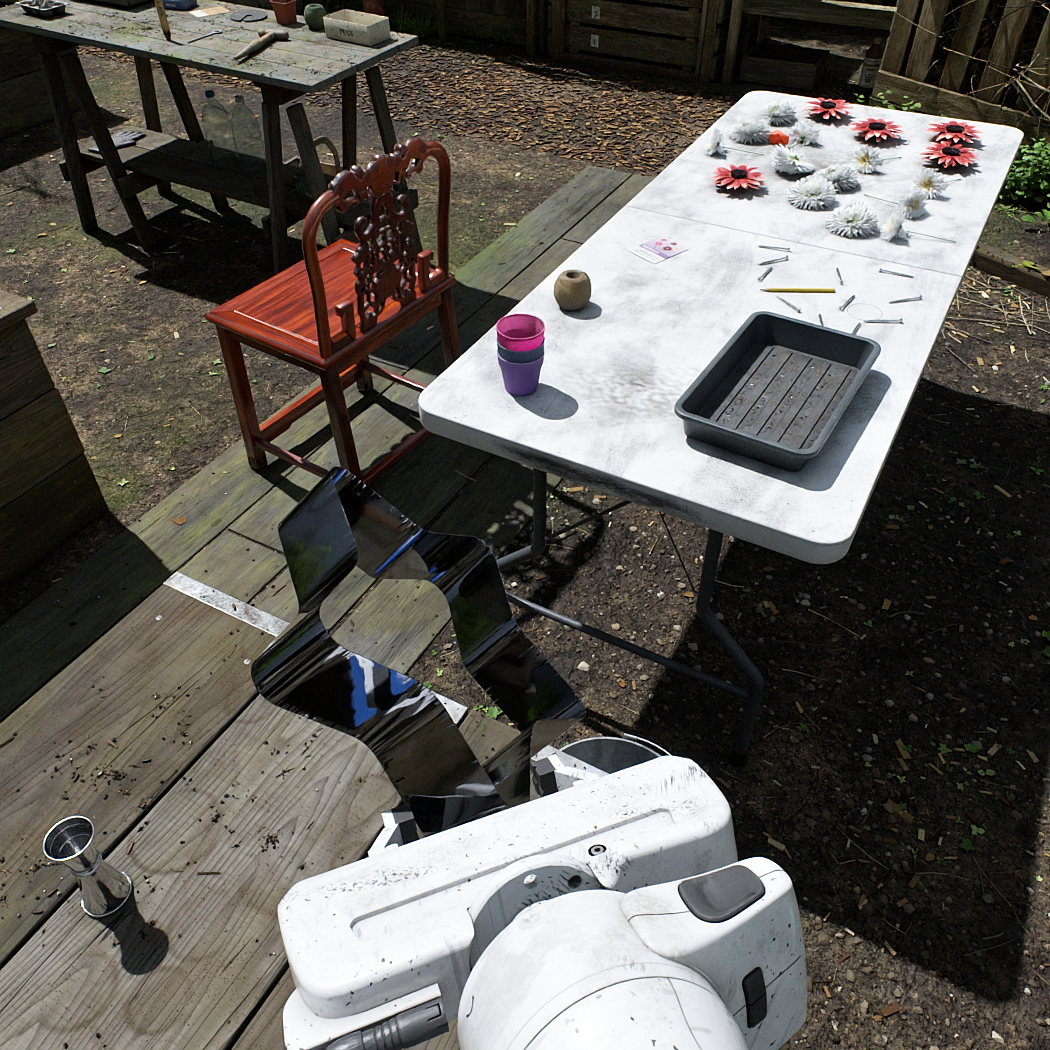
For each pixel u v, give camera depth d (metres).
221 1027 0.794
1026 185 3.797
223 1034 0.790
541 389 1.603
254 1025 0.795
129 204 3.502
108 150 3.391
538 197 3.966
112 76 5.143
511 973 0.303
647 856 0.368
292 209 3.177
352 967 0.346
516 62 5.342
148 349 3.072
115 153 3.417
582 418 1.538
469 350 1.698
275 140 2.971
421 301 2.327
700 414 1.541
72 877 0.894
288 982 0.820
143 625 1.129
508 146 4.395
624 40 5.109
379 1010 0.342
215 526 2.432
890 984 1.576
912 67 4.125
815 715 1.975
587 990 0.283
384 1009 0.342
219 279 3.425
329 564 0.504
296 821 0.933
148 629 1.124
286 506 2.487
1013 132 2.452
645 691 2.026
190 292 3.354
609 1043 0.268
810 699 2.007
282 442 2.697
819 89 4.917
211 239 3.679
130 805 0.949
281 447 2.680
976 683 2.037
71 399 2.862
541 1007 0.285
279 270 3.299
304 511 0.530
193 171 3.419
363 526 0.566
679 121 4.608
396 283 2.226
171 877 0.892
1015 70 3.764
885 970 1.592
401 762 0.469
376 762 0.982
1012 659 2.086
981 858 1.739
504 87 5.010
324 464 2.619
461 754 0.455
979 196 2.165
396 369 2.982
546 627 2.166
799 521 1.345
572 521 2.439
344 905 0.380
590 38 5.195
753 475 1.424
